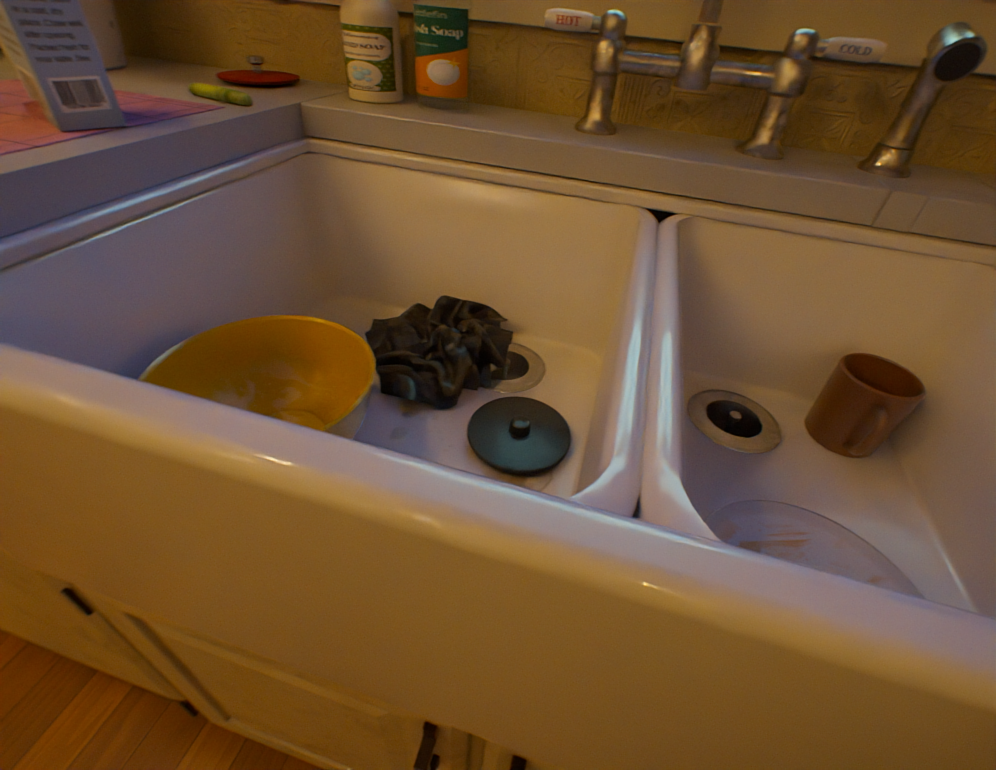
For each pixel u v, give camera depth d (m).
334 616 0.272
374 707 0.444
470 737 0.456
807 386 0.620
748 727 0.212
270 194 0.569
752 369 0.627
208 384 0.495
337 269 0.713
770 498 0.495
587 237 0.583
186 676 0.589
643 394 0.285
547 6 0.585
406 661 0.283
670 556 0.181
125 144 0.406
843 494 0.507
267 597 0.283
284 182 0.587
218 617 0.335
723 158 0.531
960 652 0.161
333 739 0.564
